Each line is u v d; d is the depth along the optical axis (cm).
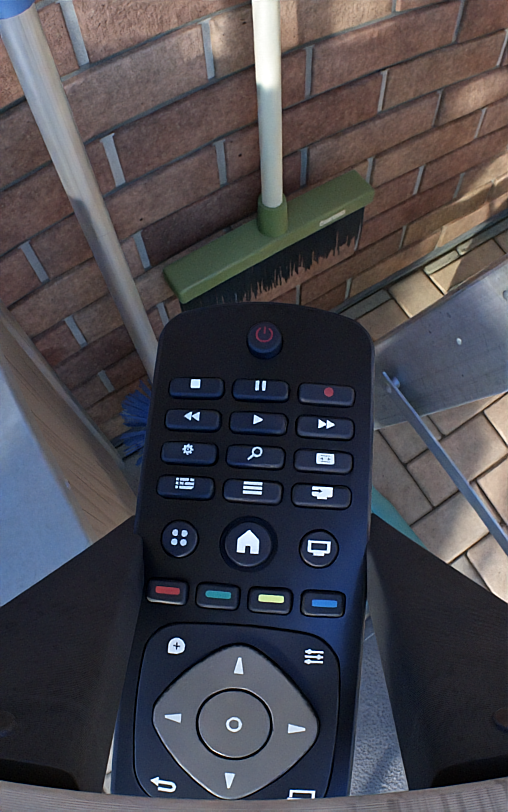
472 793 6.0
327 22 58.9
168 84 55.9
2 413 35.2
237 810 6.0
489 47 76.7
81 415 93.1
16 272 66.3
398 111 80.2
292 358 14.2
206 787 11.3
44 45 31.2
